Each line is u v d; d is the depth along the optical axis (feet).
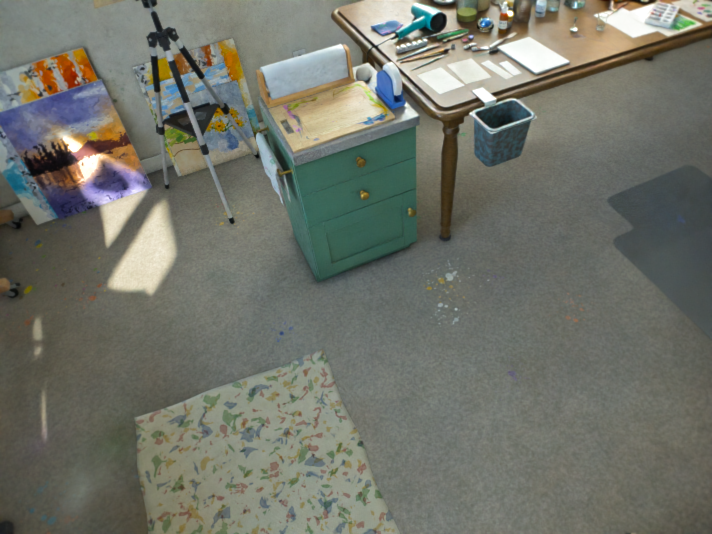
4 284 7.258
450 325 6.601
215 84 8.503
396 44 6.493
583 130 9.040
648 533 4.818
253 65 8.717
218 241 7.952
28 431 6.074
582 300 6.677
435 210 8.003
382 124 5.465
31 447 5.933
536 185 8.192
